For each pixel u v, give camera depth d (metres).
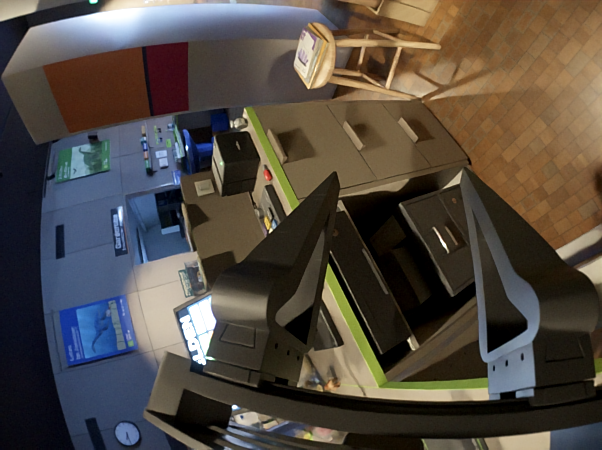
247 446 0.062
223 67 1.457
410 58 1.349
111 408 3.444
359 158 0.963
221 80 1.529
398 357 0.681
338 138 0.991
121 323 4.302
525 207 1.000
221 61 1.417
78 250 4.729
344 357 0.694
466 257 0.926
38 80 0.932
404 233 0.987
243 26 1.443
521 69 0.862
